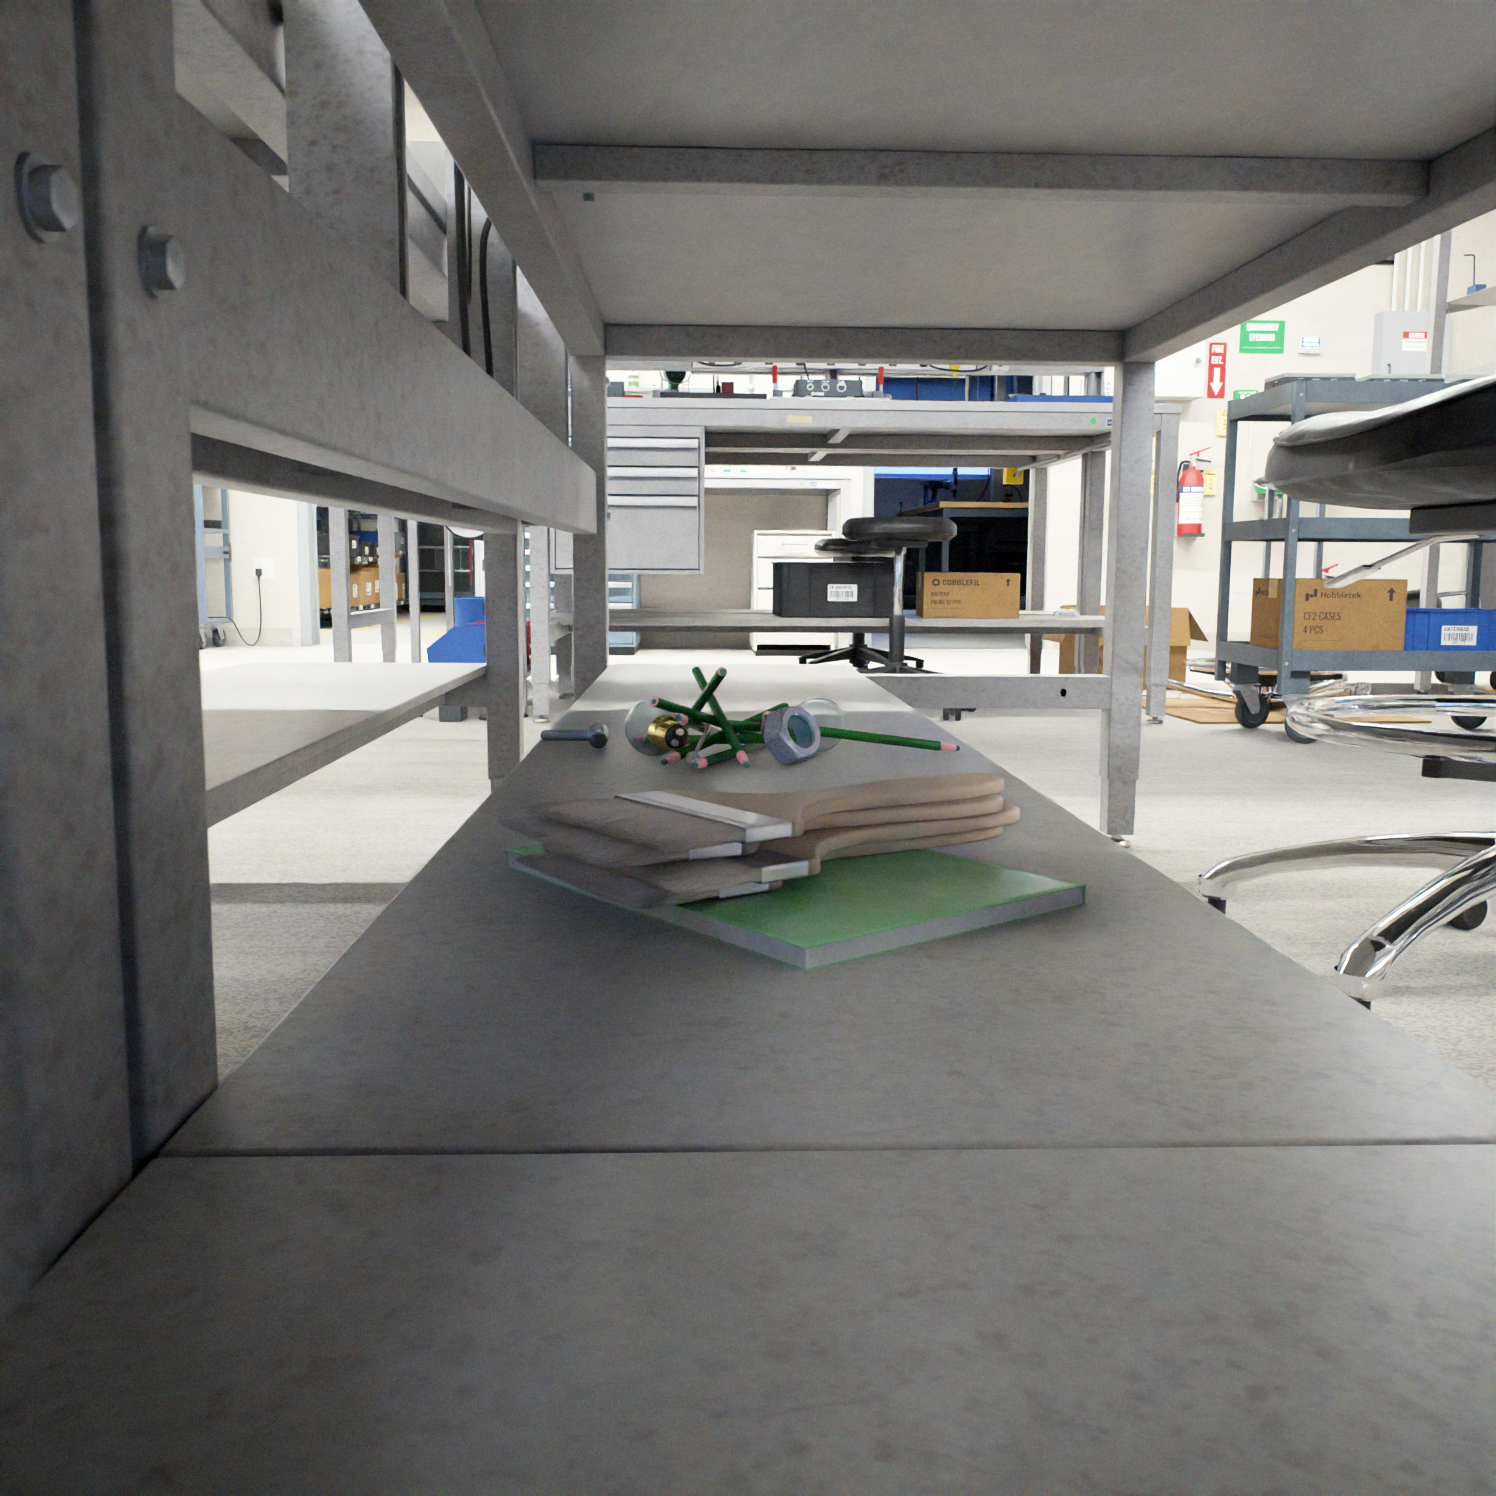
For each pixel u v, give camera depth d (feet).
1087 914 1.994
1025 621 13.846
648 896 1.869
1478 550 12.678
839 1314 0.921
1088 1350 0.880
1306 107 3.529
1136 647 7.022
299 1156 1.161
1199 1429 0.800
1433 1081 1.349
